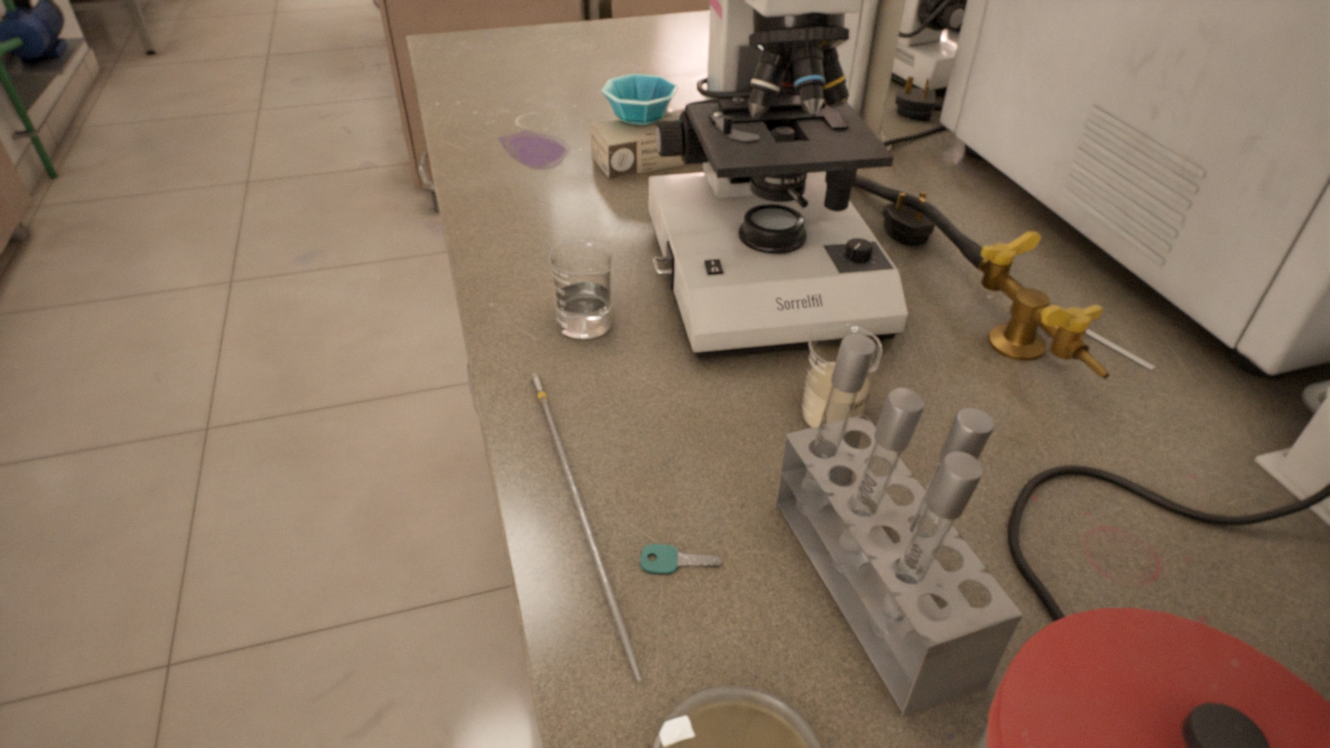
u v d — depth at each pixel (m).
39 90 2.654
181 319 2.163
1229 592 0.540
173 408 1.907
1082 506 0.594
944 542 0.479
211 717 1.353
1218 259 0.688
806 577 0.544
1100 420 0.662
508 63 1.232
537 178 0.959
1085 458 0.630
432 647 1.455
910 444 0.639
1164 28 0.698
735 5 0.700
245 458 1.791
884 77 0.975
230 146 2.930
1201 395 0.687
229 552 1.603
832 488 0.509
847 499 0.503
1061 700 0.298
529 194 0.930
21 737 1.324
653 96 1.004
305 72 3.461
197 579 1.555
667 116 0.998
